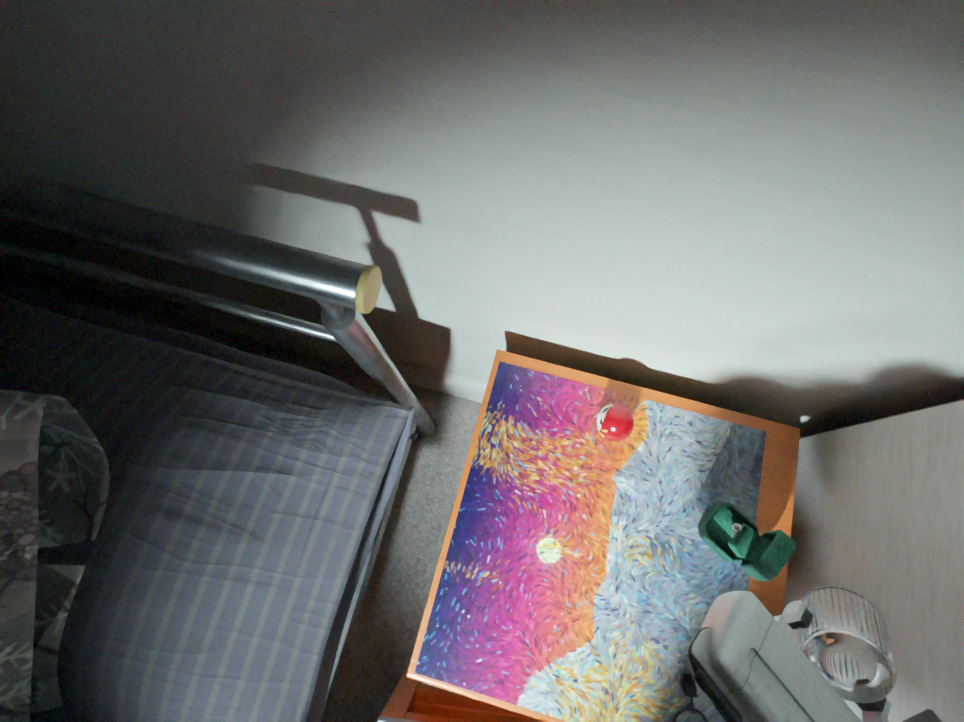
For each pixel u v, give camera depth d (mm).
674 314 584
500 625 640
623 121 341
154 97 462
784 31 259
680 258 475
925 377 562
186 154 544
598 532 672
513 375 735
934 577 496
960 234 354
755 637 429
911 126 289
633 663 627
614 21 278
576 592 651
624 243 477
